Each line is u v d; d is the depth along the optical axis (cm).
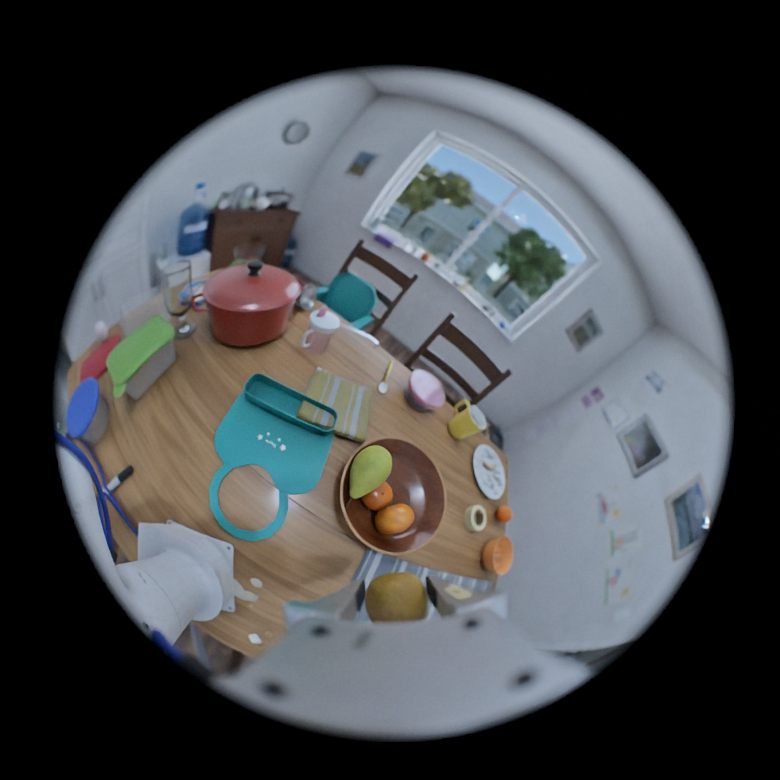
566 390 167.5
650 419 56.9
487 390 82.6
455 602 5.3
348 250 162.0
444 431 56.9
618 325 93.2
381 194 111.1
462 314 171.4
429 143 58.2
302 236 159.0
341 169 91.5
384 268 83.3
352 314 89.2
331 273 186.0
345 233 148.6
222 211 51.9
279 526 23.0
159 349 15.9
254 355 35.5
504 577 100.0
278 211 92.6
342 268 85.4
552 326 137.5
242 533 18.9
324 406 36.4
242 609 10.8
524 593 73.9
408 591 8.9
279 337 41.7
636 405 75.4
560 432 153.8
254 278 28.2
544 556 87.1
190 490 16.8
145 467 11.9
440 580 9.4
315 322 37.7
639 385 76.0
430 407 51.9
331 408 36.6
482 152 51.0
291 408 34.8
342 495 26.6
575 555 65.2
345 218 136.1
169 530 8.9
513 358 177.3
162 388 19.0
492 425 238.0
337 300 87.1
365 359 54.5
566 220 67.6
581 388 151.6
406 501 37.2
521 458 184.8
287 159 55.1
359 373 50.4
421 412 55.6
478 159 61.5
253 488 24.0
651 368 63.2
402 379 58.8
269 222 97.6
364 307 85.6
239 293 25.2
